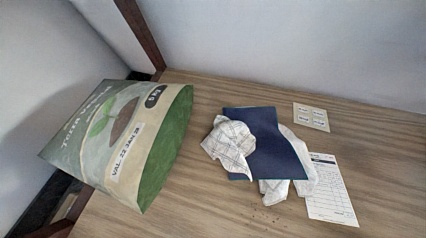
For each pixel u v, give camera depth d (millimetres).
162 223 213
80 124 244
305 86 382
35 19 269
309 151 268
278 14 226
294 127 296
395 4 179
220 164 258
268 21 241
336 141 278
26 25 260
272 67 345
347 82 328
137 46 408
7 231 299
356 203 223
